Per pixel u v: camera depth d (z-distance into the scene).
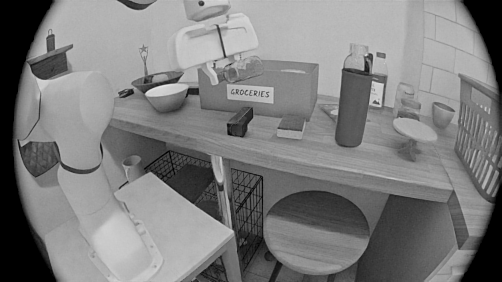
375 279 0.640
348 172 0.399
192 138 0.530
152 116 0.660
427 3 0.485
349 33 0.688
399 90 0.592
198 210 0.539
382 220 0.868
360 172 0.390
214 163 0.572
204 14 0.365
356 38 0.685
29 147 0.475
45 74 0.520
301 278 1.038
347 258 0.475
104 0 0.689
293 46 0.797
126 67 0.954
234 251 0.510
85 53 0.702
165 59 1.073
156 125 0.595
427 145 0.467
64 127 0.227
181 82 1.071
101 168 0.340
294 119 0.548
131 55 0.963
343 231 0.560
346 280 0.985
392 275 0.494
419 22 0.544
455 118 0.602
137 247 0.349
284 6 0.737
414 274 0.354
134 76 1.019
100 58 0.790
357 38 0.683
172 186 0.965
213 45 0.392
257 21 0.806
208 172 1.070
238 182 1.172
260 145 0.486
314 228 0.582
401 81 0.674
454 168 0.365
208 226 0.493
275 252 0.520
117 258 0.311
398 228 0.611
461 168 0.360
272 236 0.562
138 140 1.133
